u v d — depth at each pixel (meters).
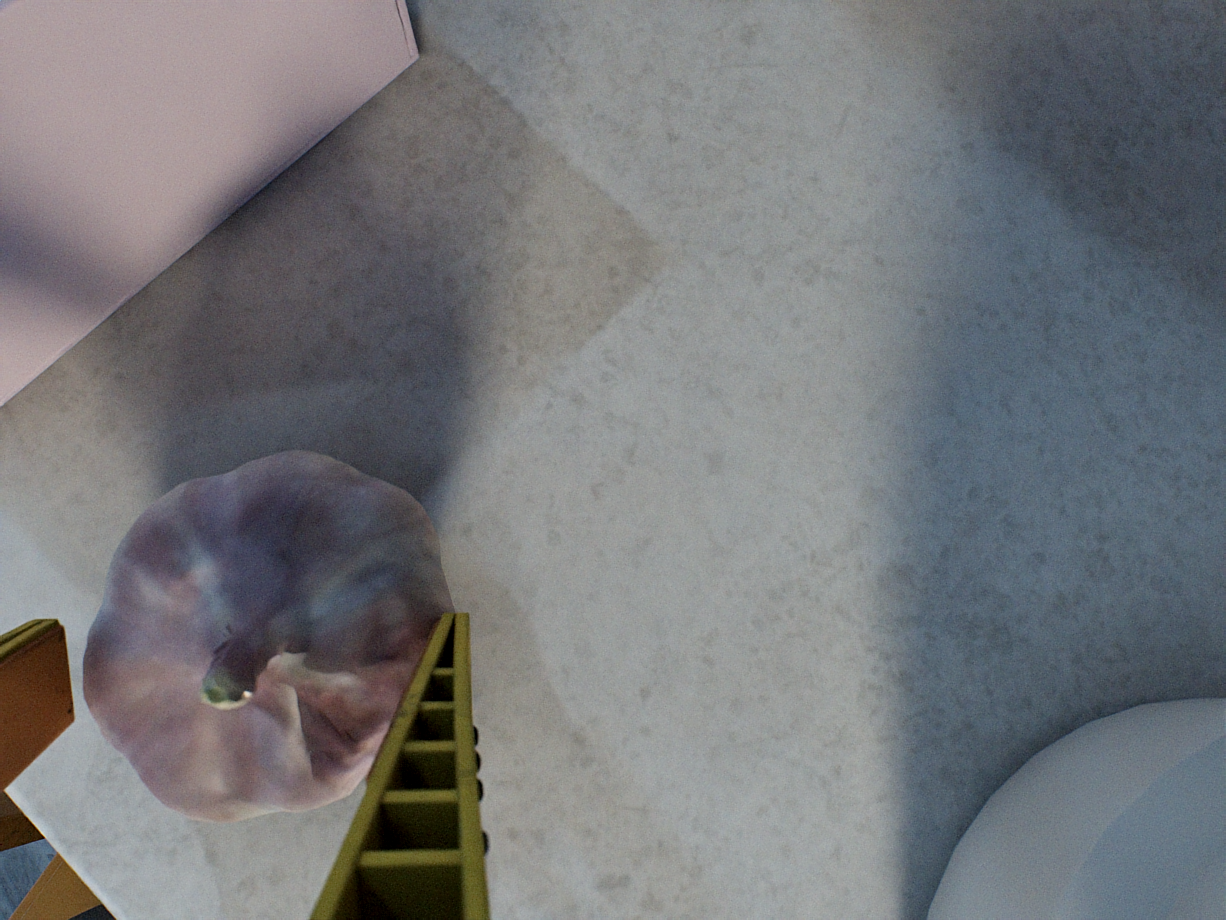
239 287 0.197
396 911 0.089
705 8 0.215
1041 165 0.210
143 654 0.143
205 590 0.144
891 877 0.179
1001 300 0.203
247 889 0.174
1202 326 0.204
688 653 0.186
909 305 0.202
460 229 0.202
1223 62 0.217
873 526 0.192
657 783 0.181
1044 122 0.212
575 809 0.179
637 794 0.180
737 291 0.201
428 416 0.193
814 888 0.178
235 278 0.197
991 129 0.211
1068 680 0.188
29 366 0.187
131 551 0.150
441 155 0.205
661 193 0.205
